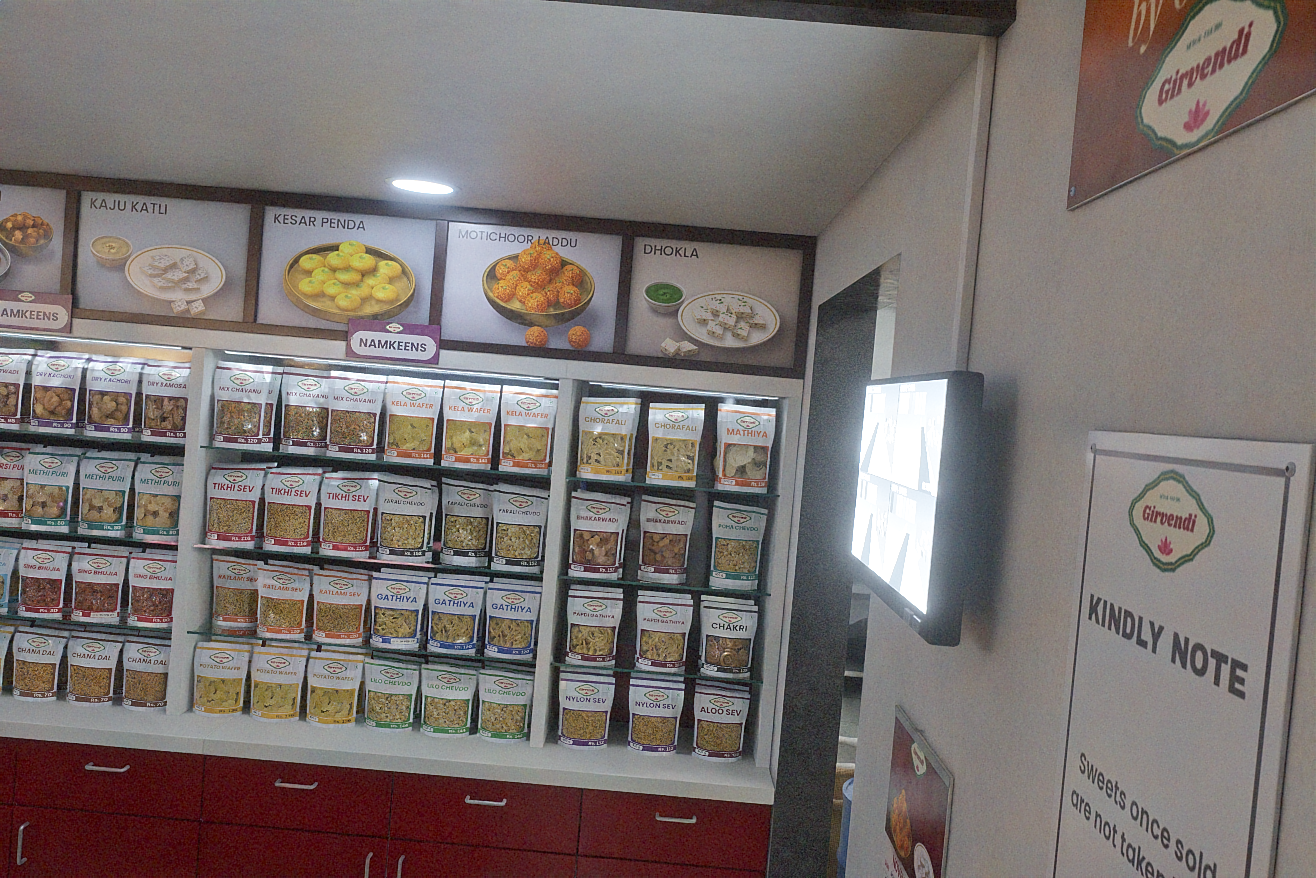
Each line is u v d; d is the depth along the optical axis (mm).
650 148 1967
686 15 1279
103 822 2715
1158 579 722
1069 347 934
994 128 1224
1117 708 768
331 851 2709
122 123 2133
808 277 2776
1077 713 838
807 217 2525
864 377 2639
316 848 2709
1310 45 596
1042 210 1035
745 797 2673
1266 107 636
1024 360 1051
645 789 2676
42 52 1672
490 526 2943
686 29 1326
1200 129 717
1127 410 805
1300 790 555
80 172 2754
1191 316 717
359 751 2688
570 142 1973
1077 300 924
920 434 1140
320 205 2787
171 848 2714
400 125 1953
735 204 2439
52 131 2268
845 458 2645
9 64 1759
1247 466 624
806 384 2739
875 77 1450
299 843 2709
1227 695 624
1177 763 676
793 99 1584
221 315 2815
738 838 2693
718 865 2696
